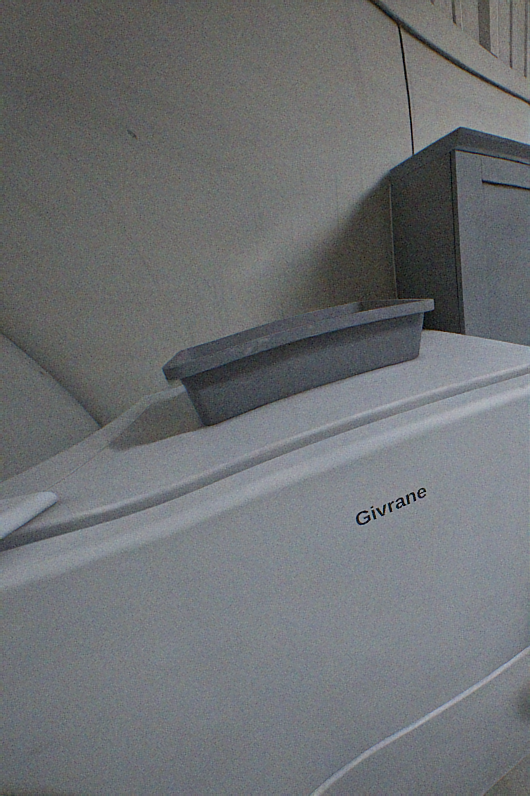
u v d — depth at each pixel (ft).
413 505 1.207
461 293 2.497
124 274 1.798
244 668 0.921
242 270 2.223
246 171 1.985
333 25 2.050
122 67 1.649
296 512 0.933
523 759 3.929
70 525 0.700
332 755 1.344
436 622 1.494
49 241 1.646
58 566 0.587
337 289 2.851
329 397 1.384
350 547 1.091
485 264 2.513
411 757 1.849
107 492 0.789
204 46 1.768
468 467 1.314
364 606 1.202
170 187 1.805
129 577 0.653
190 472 0.881
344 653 1.203
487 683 2.048
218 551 0.789
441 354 1.896
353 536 1.087
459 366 1.654
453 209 2.225
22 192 1.586
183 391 1.903
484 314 2.673
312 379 1.491
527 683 2.494
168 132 1.755
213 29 1.776
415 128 2.592
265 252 2.289
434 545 1.332
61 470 0.932
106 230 1.721
